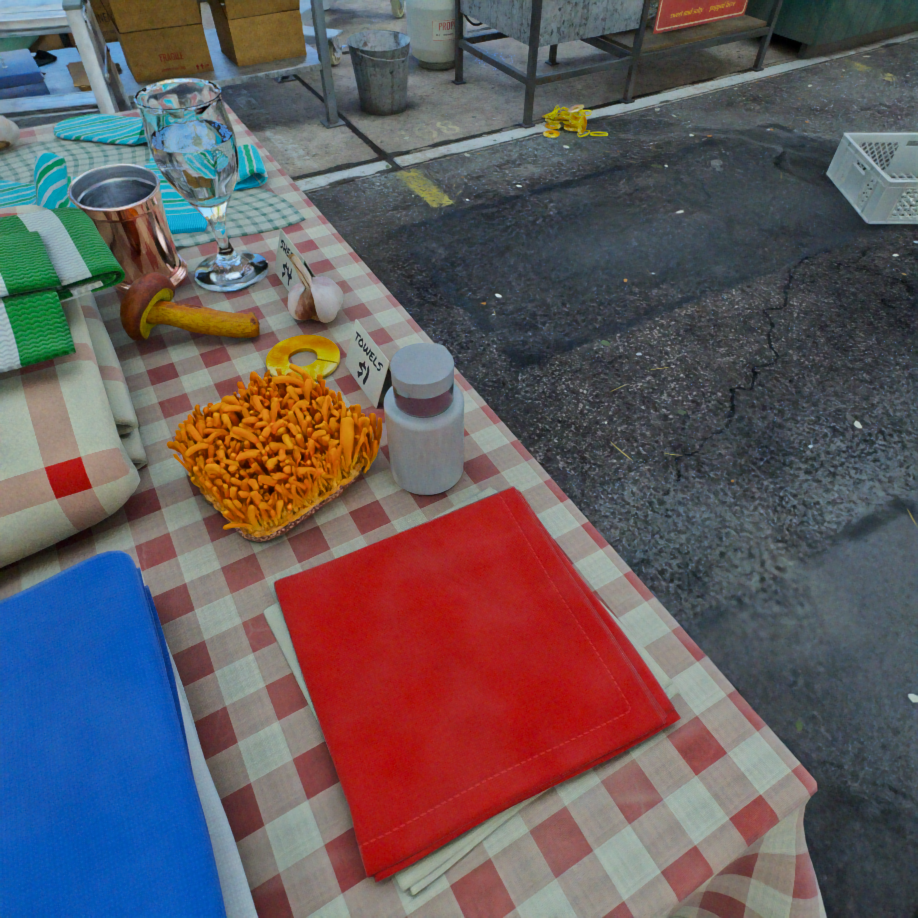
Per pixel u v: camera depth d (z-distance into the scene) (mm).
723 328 1863
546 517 492
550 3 2529
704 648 1203
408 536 471
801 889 385
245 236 770
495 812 349
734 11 2983
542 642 416
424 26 3143
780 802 361
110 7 2472
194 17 2429
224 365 611
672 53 2972
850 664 1184
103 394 477
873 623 1240
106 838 294
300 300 634
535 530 474
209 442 482
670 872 339
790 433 1579
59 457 445
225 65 2619
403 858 334
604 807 359
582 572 460
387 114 2907
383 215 2300
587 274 2050
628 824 353
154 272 618
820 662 1186
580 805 359
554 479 1477
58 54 2683
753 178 2503
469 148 2683
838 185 2451
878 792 1041
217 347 629
